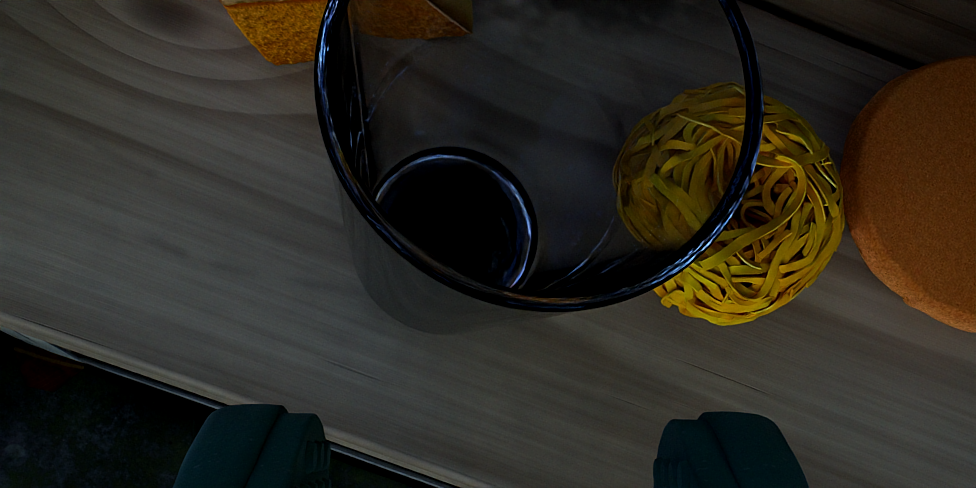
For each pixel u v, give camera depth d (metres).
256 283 0.342
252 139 0.351
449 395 0.346
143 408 1.164
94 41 0.348
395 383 0.344
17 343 1.157
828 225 0.343
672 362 0.362
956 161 0.370
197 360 0.334
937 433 0.374
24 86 0.341
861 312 0.378
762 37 0.392
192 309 0.337
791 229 0.339
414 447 0.341
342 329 0.344
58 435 1.145
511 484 0.344
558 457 0.348
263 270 0.343
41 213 0.335
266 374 0.337
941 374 0.378
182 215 0.342
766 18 0.394
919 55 0.402
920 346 0.379
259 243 0.345
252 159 0.350
